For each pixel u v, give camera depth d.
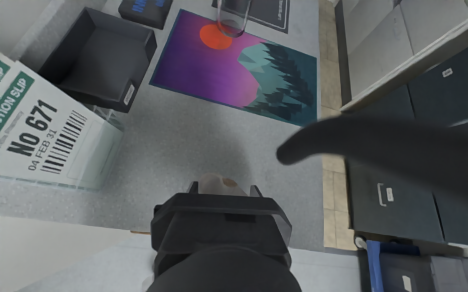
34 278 0.288
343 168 1.429
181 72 0.293
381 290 1.040
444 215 0.778
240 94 0.309
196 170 0.251
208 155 0.262
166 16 0.315
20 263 0.258
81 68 0.252
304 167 0.297
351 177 1.311
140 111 0.257
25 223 0.253
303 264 1.120
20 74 0.128
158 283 0.074
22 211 0.192
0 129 0.122
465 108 0.783
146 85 0.272
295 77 0.355
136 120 0.252
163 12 0.304
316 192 0.288
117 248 0.913
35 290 0.794
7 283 0.245
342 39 1.850
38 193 0.200
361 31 1.522
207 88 0.296
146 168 0.236
